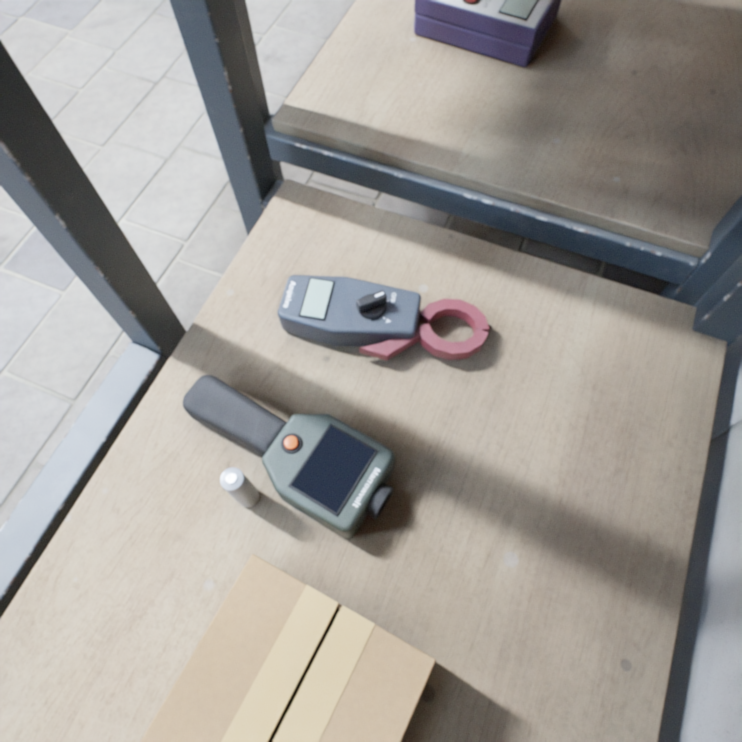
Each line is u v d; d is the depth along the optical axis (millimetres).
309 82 721
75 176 390
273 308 574
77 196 398
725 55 732
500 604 450
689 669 454
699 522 530
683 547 467
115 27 1123
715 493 521
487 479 494
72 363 796
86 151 977
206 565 466
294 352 552
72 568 467
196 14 466
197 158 965
